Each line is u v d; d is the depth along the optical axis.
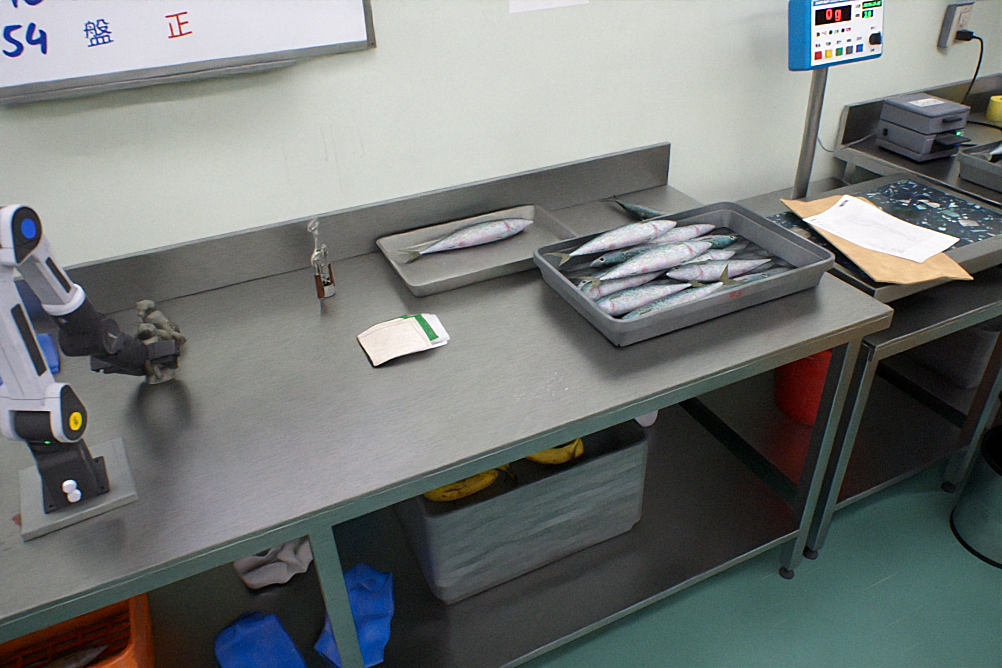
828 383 1.653
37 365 1.032
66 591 1.000
